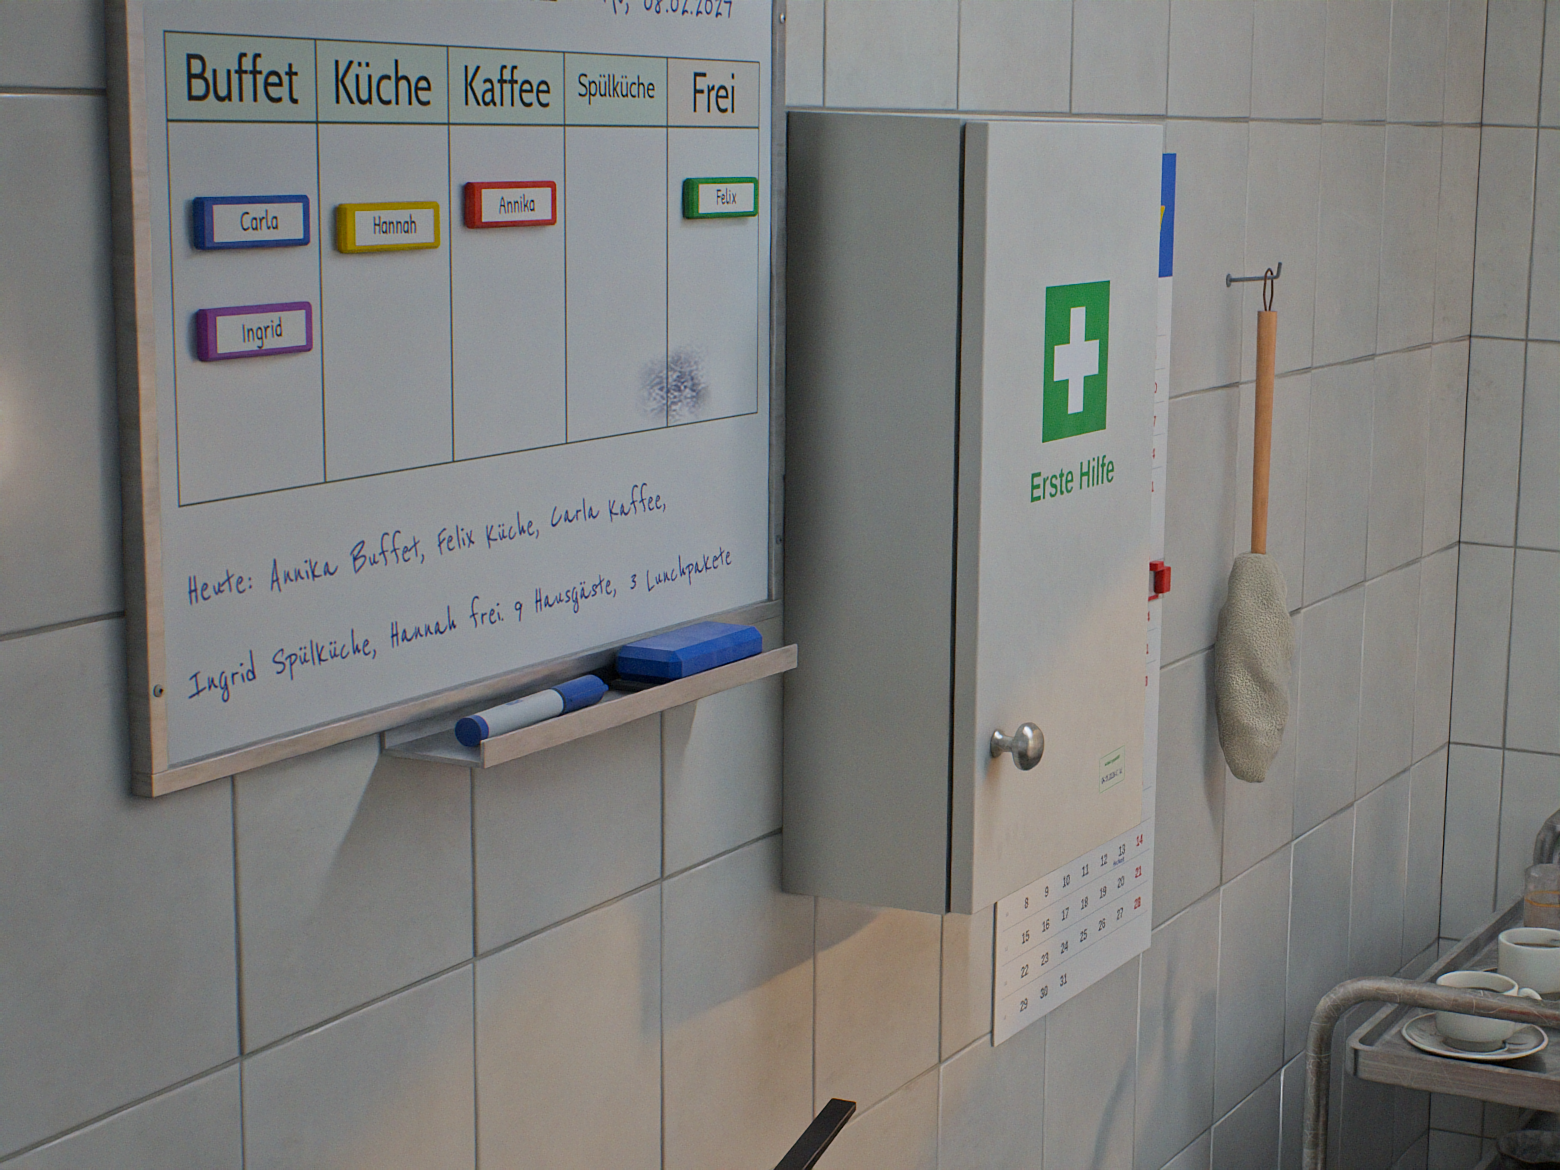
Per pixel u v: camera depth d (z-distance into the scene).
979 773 1.988
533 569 1.713
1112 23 2.426
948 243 1.922
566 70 1.692
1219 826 2.859
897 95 2.091
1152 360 2.196
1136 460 2.187
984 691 1.982
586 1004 1.833
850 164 1.939
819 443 1.982
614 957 1.858
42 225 1.339
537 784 1.758
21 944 1.374
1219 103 2.665
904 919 2.237
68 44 1.343
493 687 1.681
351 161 1.522
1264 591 2.745
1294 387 2.929
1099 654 2.160
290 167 1.478
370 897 1.617
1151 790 2.673
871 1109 2.220
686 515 1.864
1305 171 2.895
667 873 1.907
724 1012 1.995
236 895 1.515
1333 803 3.182
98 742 1.407
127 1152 1.456
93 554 1.391
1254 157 2.762
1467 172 3.405
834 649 2.004
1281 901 3.054
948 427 1.944
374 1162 1.646
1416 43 3.180
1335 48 2.940
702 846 1.945
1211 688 2.800
